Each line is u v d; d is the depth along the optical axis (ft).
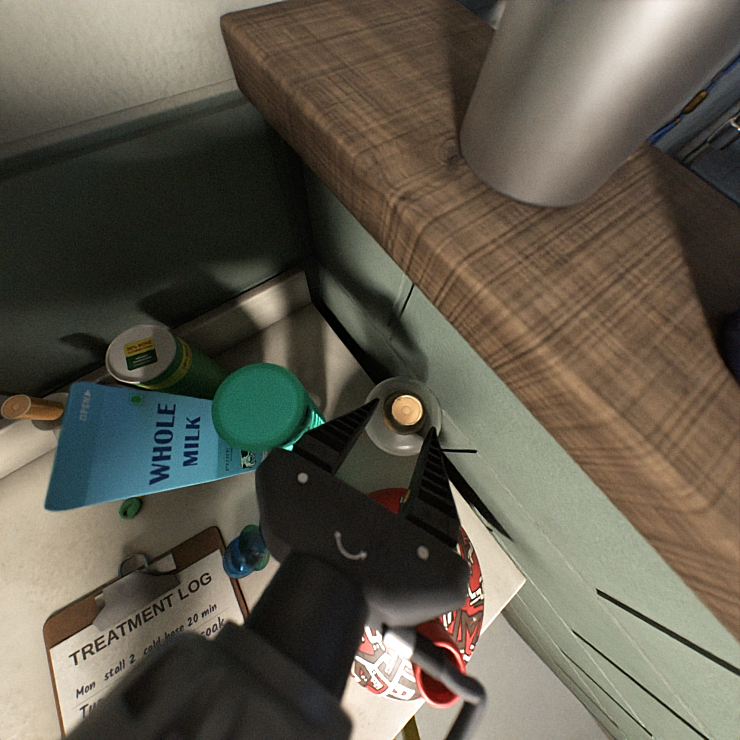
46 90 0.498
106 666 0.996
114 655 1.008
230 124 0.710
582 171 0.381
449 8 0.634
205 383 1.031
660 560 0.591
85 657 0.999
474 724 0.332
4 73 0.459
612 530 0.668
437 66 0.550
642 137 0.354
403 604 0.359
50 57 0.474
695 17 0.244
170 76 0.578
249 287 1.259
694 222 0.465
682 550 0.356
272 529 0.398
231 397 0.602
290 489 0.445
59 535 1.124
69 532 1.131
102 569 1.101
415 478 0.596
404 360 1.194
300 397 0.614
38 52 0.463
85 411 0.520
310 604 0.316
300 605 0.314
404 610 0.355
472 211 0.426
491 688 3.393
